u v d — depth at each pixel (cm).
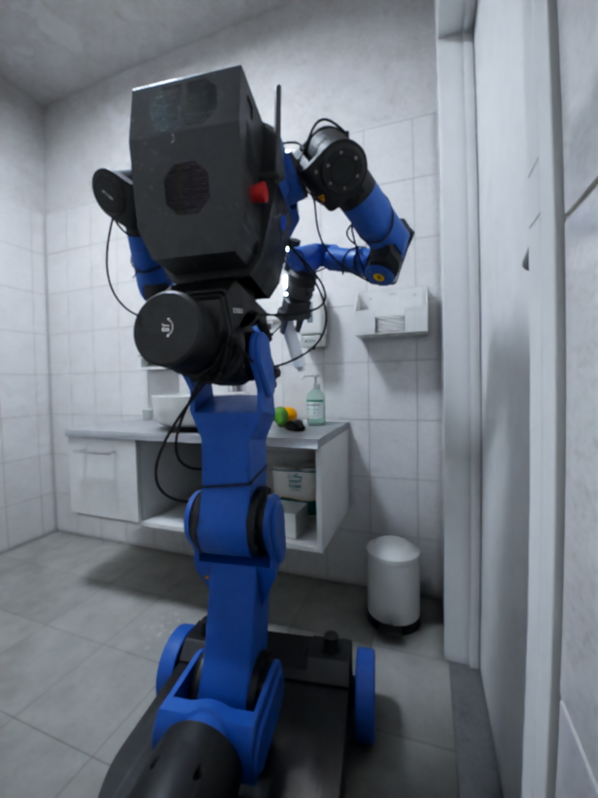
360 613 136.2
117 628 129.5
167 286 89.2
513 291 66.1
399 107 143.2
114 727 90.6
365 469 152.5
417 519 145.9
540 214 19.7
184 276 65.3
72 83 197.3
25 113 202.8
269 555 70.9
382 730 89.0
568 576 17.0
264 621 76.0
